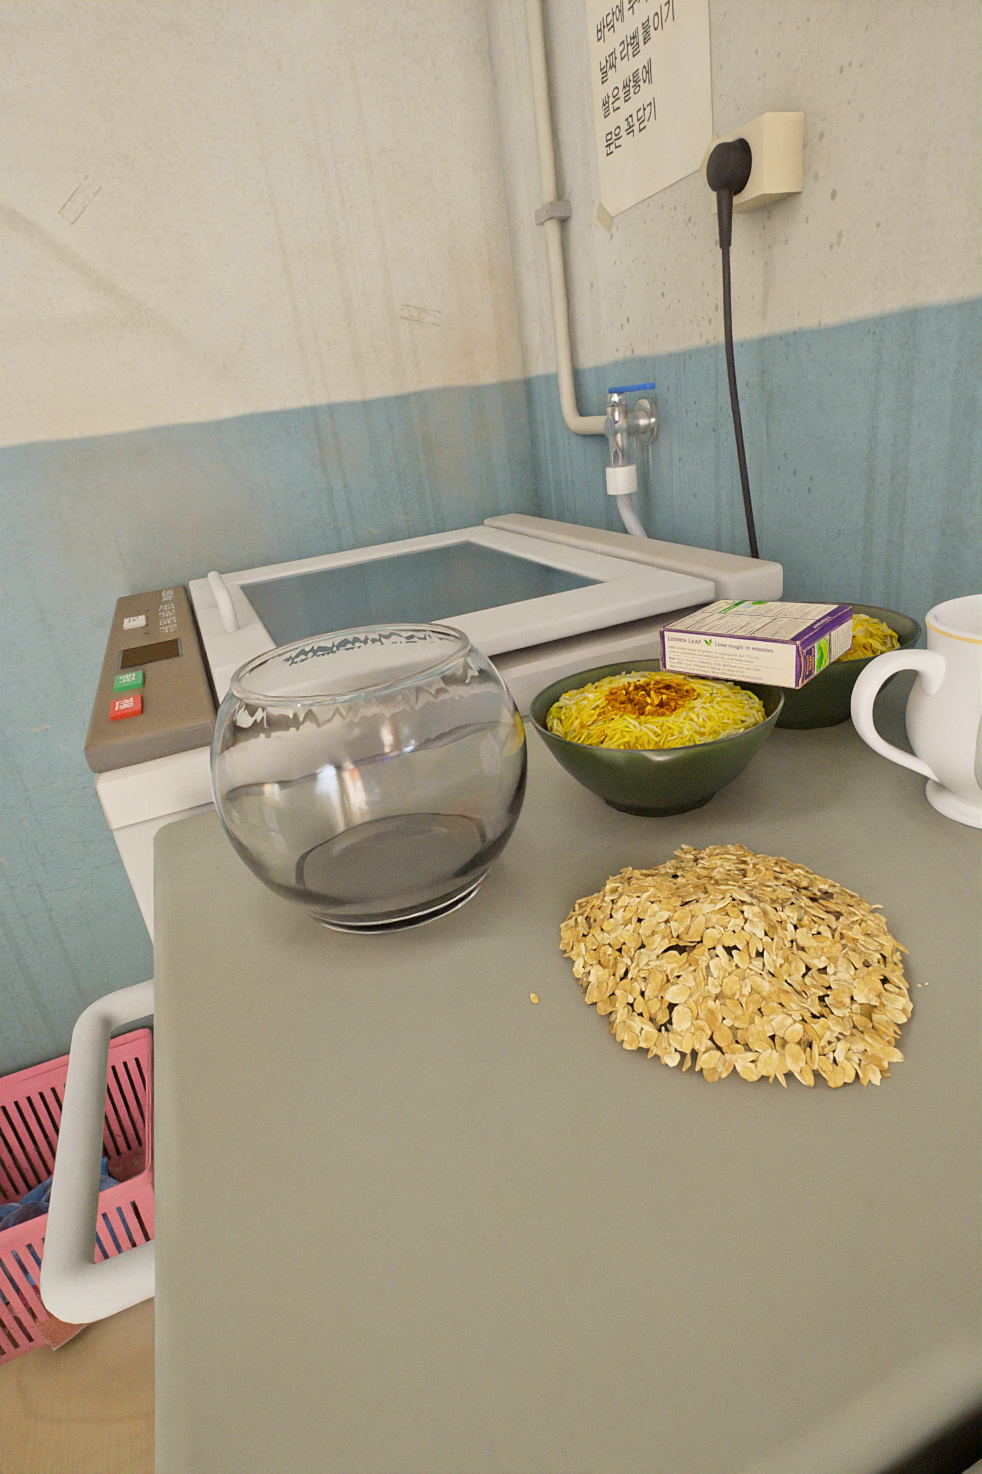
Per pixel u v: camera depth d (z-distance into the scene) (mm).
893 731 499
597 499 1108
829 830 405
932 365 593
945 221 556
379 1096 284
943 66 531
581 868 402
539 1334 206
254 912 403
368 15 999
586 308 1007
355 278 1086
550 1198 240
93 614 1094
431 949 358
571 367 1058
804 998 284
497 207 1126
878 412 648
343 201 1052
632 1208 234
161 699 605
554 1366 199
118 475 1053
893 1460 180
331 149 1029
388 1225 239
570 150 950
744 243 734
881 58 568
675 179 795
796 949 299
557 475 1200
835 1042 270
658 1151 250
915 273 587
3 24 876
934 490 619
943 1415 185
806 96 633
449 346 1161
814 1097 261
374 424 1155
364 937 372
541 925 363
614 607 668
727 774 410
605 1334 204
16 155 914
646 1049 289
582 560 854
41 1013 1243
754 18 659
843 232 634
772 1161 242
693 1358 197
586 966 325
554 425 1168
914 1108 253
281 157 1011
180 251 1002
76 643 1097
